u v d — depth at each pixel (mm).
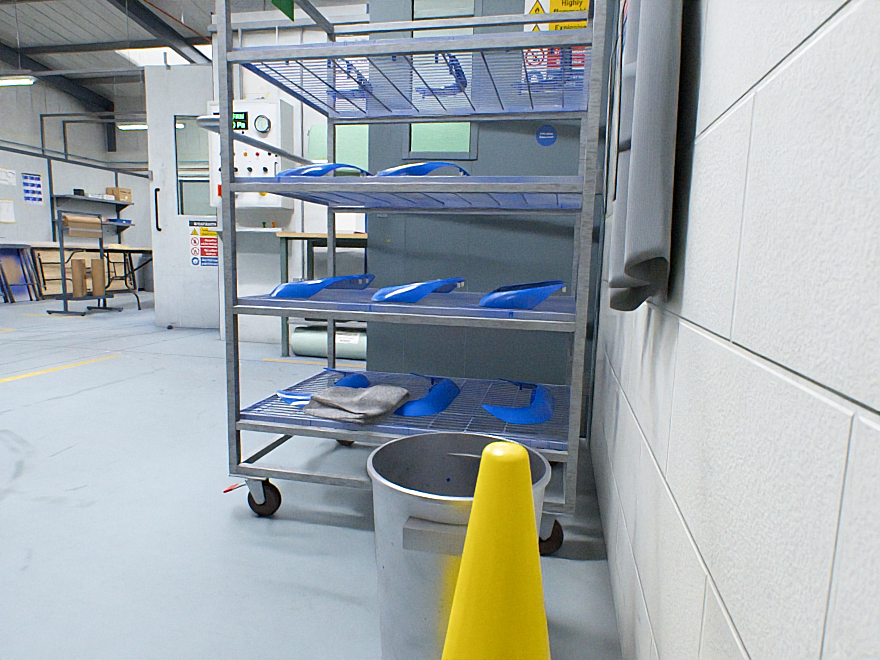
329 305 1451
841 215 320
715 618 509
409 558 855
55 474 1834
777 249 412
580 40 1221
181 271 5208
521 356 2275
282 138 4143
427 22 1934
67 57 11314
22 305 6880
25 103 11411
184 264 5198
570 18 1836
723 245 550
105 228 8886
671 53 687
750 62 498
